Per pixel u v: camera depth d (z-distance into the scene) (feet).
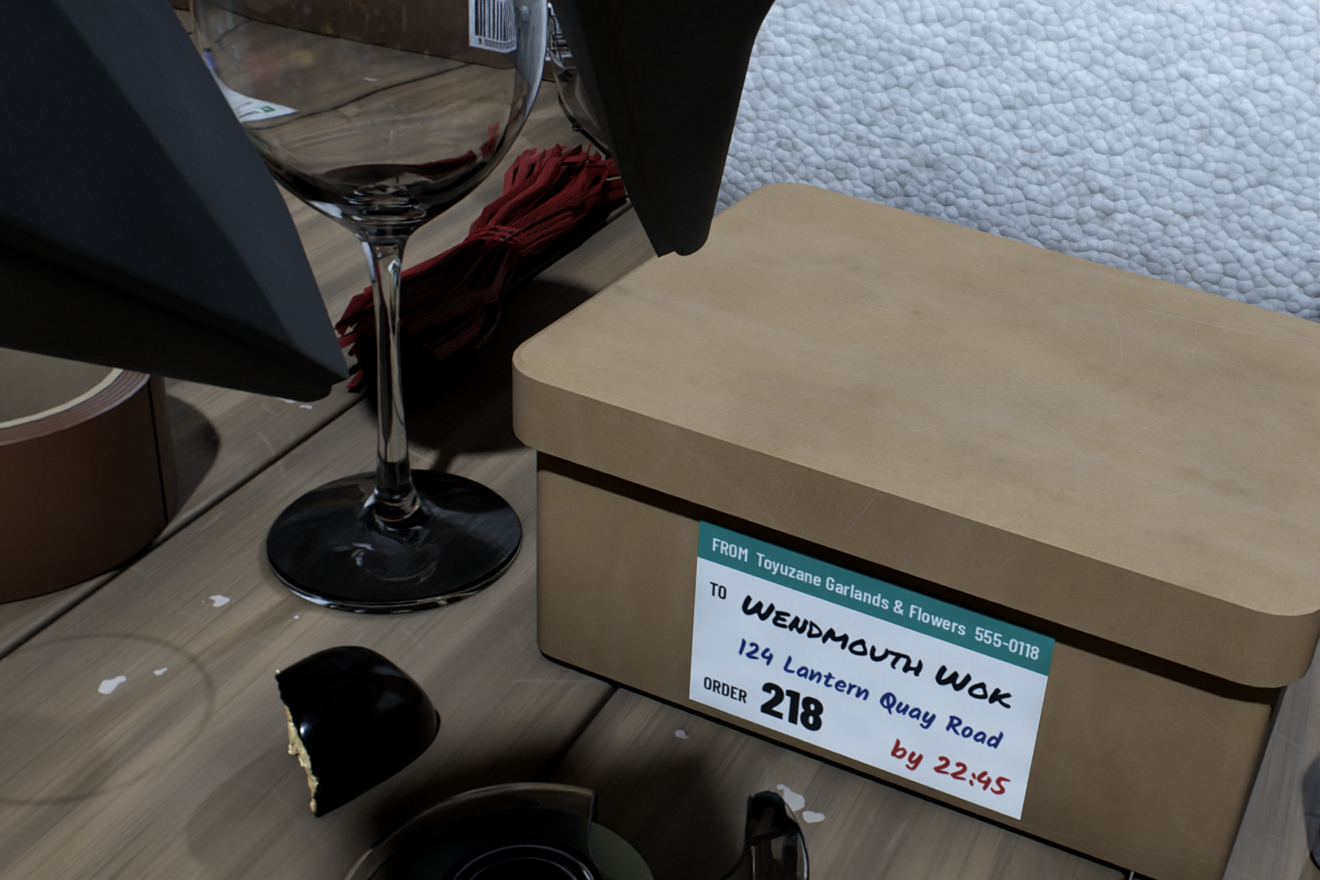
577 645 1.379
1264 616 1.104
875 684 1.275
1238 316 1.508
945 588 1.213
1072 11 1.970
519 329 1.927
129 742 1.261
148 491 1.460
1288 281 2.053
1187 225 2.054
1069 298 1.494
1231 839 1.239
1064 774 1.247
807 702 1.309
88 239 0.198
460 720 1.333
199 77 0.270
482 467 1.661
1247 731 1.176
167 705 1.302
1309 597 1.119
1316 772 1.414
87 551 1.410
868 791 1.322
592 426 1.245
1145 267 2.094
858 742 1.307
